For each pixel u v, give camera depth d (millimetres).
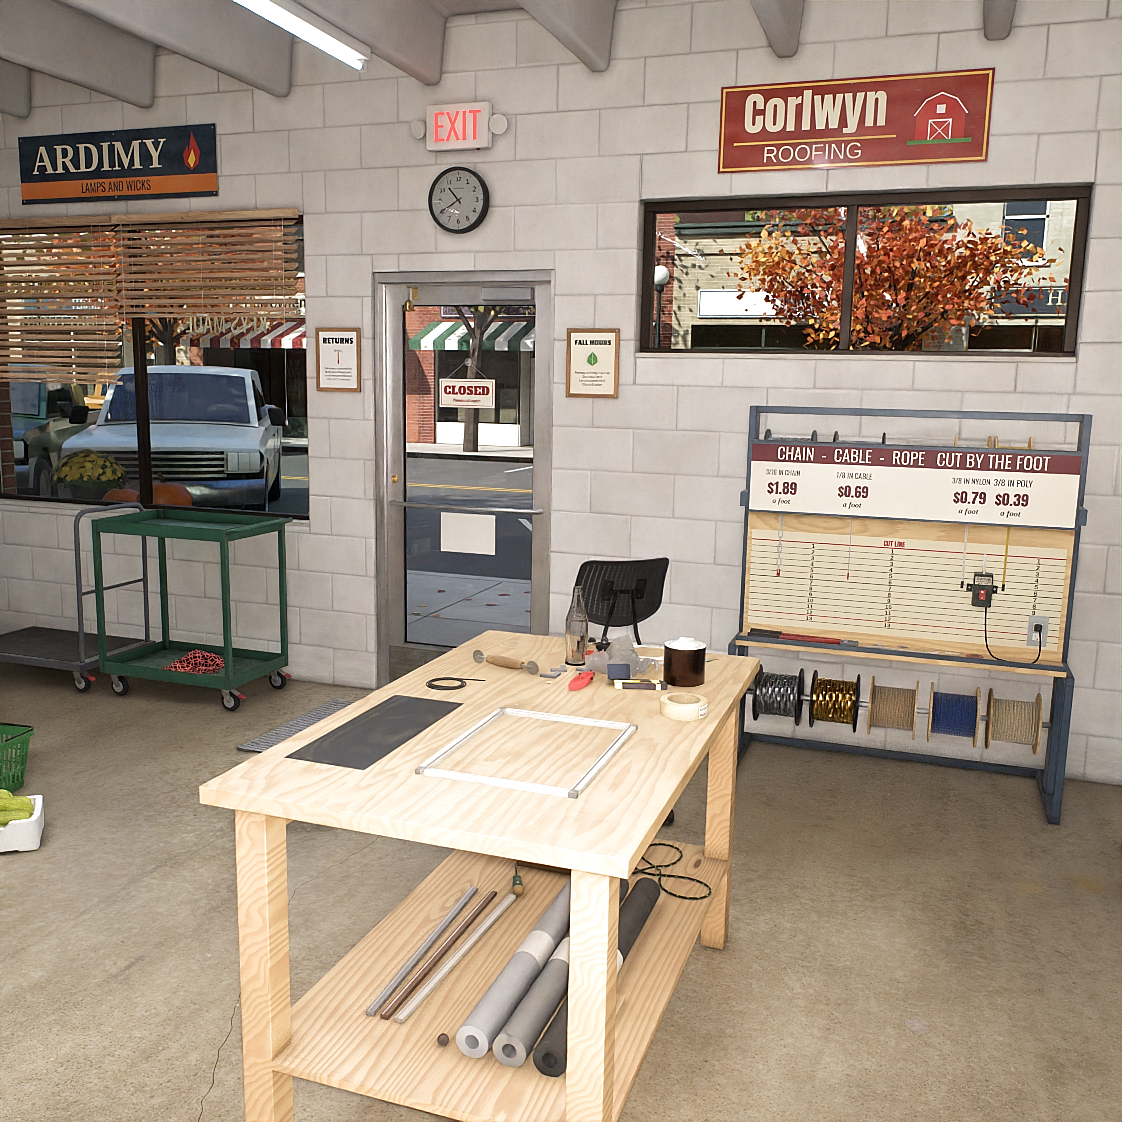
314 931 3147
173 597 5935
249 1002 2106
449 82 4945
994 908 3371
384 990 2343
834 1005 2824
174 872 3502
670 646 2736
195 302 5534
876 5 4300
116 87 5236
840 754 4756
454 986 2384
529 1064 2117
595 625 5120
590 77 4725
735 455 4770
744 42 4488
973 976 2978
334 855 3650
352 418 5389
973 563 4145
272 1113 2130
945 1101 2452
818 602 4369
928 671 4637
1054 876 3602
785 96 4462
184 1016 2718
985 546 4121
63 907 3258
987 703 4446
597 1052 1860
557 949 2429
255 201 5383
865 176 4411
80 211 5745
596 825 1865
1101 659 4396
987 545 4118
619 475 4963
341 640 5611
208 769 4421
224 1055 2565
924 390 4466
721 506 4826
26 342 5975
